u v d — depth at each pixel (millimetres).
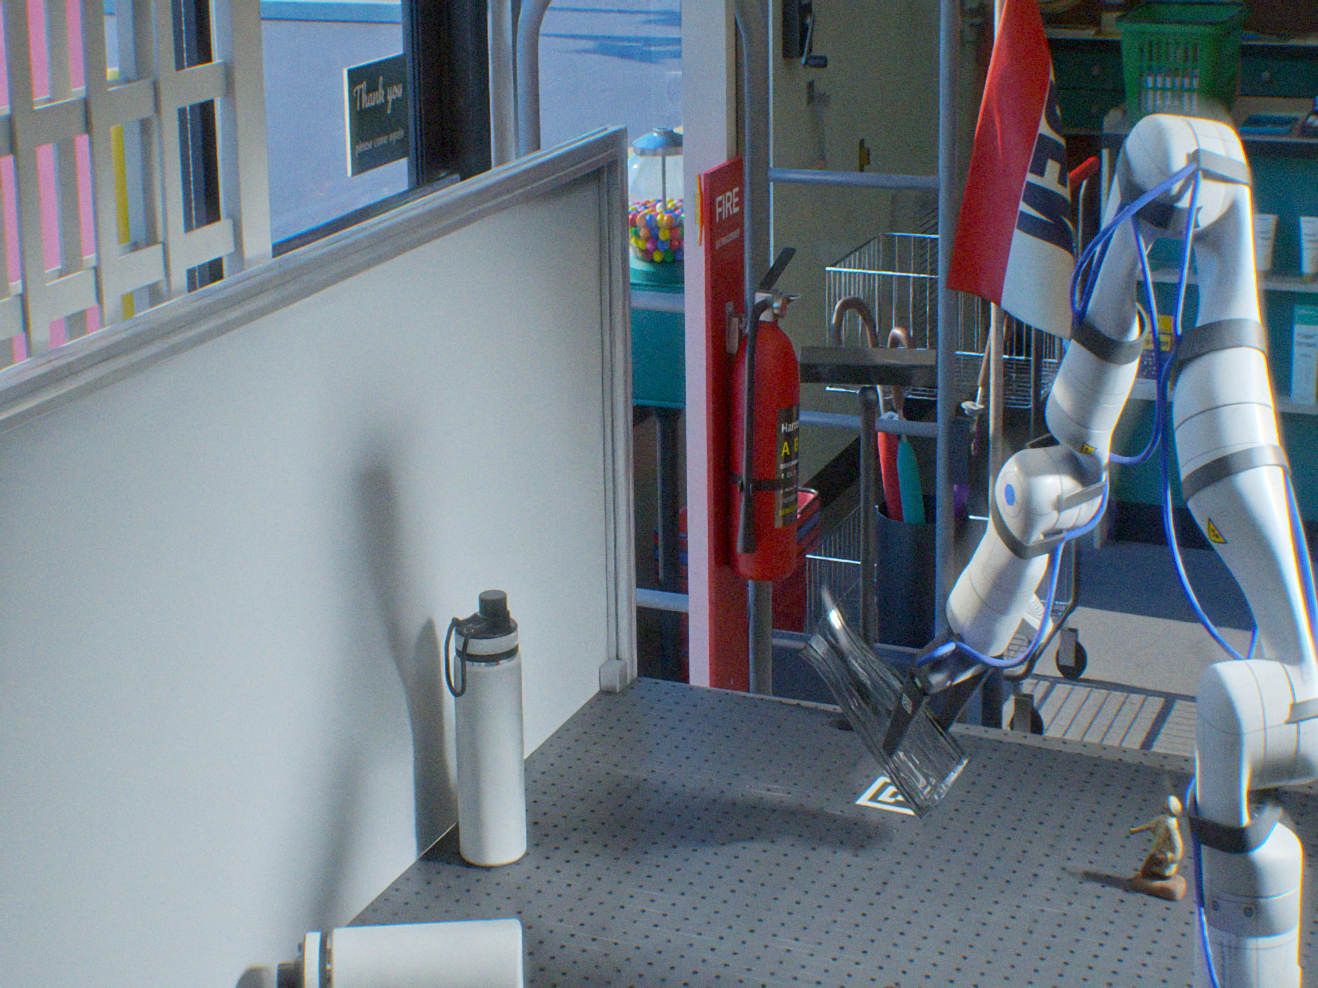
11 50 2104
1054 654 5884
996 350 4824
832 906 2564
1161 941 2473
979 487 7148
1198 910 2121
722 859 2675
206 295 2207
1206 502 2160
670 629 5354
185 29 4076
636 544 5980
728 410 3710
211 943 2307
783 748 2956
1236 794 2093
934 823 2747
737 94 6415
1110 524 6669
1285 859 2117
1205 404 2164
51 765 2052
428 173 4993
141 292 2374
